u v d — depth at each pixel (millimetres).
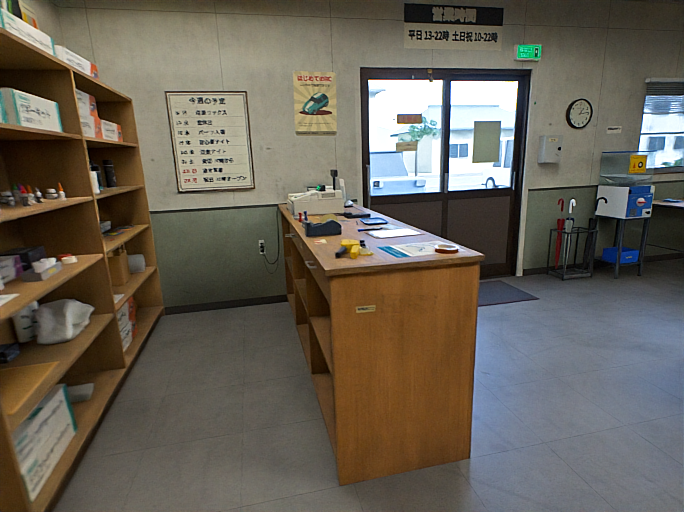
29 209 1581
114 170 3154
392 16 3370
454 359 1598
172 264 3438
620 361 2484
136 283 2905
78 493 1628
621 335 2828
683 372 2338
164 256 3408
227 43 3143
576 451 1756
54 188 2119
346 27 3309
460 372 1619
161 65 3077
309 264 1945
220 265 3531
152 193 3273
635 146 4209
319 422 2012
